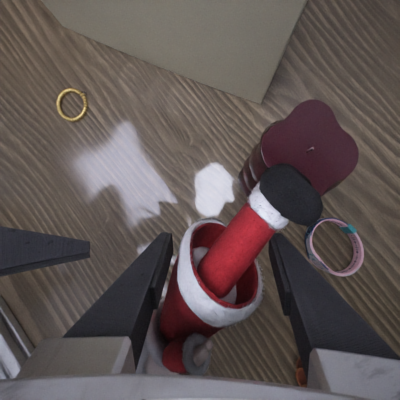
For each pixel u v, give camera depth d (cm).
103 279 38.9
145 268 10.1
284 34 24.2
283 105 38.3
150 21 30.0
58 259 9.3
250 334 37.2
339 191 37.3
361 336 7.4
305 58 38.4
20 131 40.5
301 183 9.2
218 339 37.5
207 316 9.6
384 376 6.4
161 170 39.0
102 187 39.5
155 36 32.4
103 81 40.1
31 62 40.9
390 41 37.8
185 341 10.6
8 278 39.7
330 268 37.0
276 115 38.3
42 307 39.2
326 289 8.8
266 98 38.5
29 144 40.4
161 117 39.4
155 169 39.1
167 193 38.8
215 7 24.2
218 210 38.2
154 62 38.8
